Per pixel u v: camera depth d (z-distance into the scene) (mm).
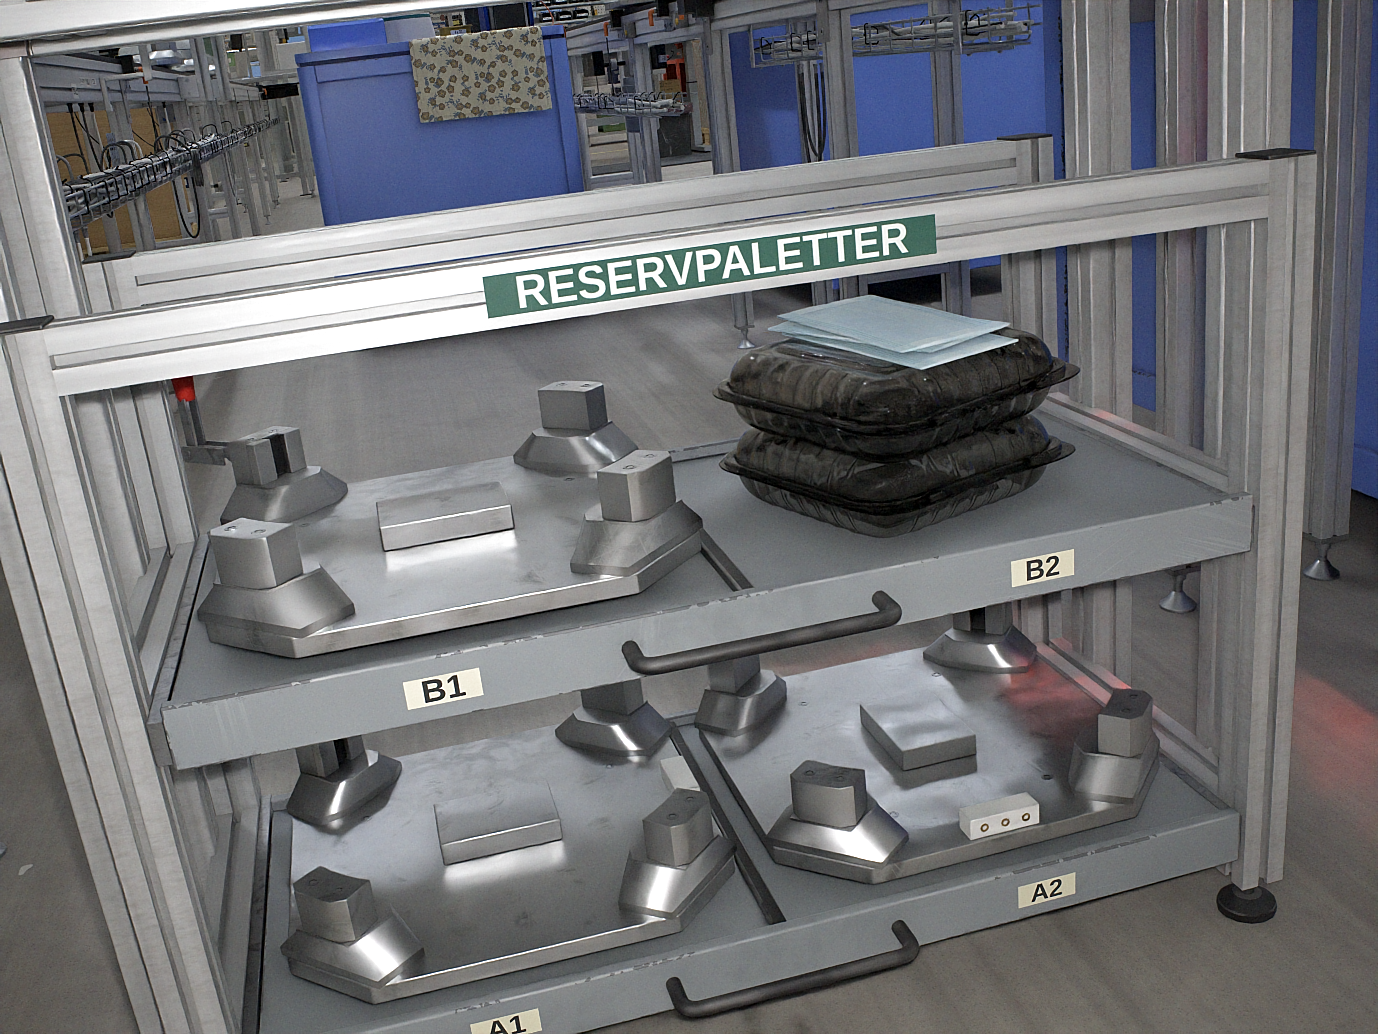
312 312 807
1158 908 1177
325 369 3924
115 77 3015
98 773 857
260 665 922
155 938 899
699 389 3196
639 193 1214
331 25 4362
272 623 875
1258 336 984
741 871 1102
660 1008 1003
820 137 2955
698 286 861
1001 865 1079
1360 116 1600
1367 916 1132
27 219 1033
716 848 1046
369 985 958
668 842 1005
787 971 1021
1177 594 1755
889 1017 1083
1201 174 926
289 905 1067
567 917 1014
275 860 1199
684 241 850
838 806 1030
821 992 1122
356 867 1109
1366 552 1868
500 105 4041
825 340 1078
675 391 3202
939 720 1202
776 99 3996
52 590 816
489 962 974
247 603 882
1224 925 1144
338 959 967
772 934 1008
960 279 2768
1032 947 1147
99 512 839
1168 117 1557
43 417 786
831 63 2567
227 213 6254
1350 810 1283
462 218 1182
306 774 1210
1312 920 1136
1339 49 1570
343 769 1210
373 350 4129
